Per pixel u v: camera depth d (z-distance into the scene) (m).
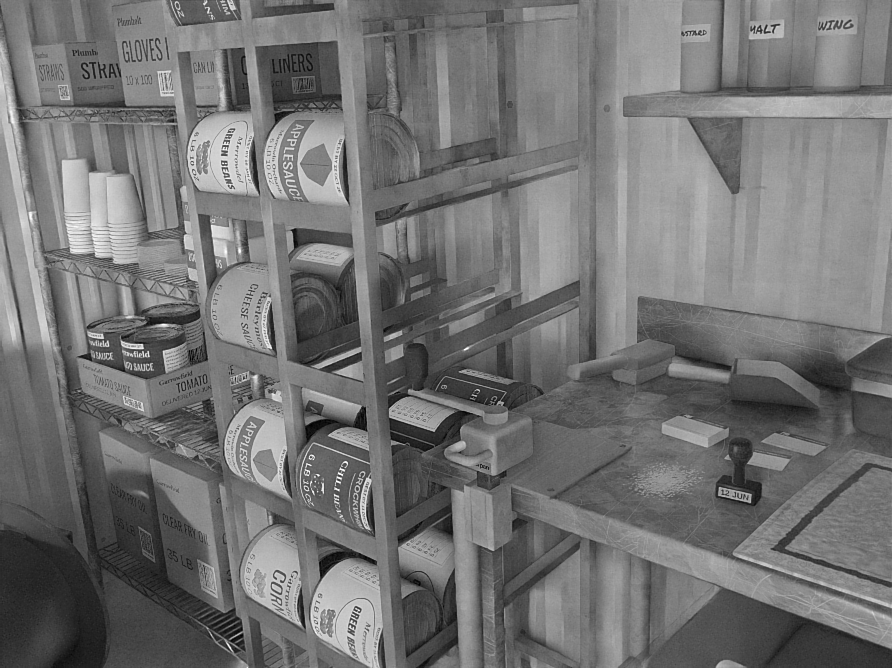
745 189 1.514
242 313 1.510
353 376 2.365
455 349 1.489
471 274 1.998
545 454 1.269
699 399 1.455
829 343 1.466
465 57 1.857
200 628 2.241
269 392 2.128
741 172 1.511
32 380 2.446
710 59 1.331
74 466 2.495
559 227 1.803
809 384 1.431
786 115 1.206
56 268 2.283
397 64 1.992
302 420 1.517
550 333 1.889
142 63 1.840
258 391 1.793
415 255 2.100
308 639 1.639
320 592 1.589
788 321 1.503
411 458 1.468
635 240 1.693
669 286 1.670
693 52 1.334
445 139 1.941
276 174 1.355
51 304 2.366
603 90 1.665
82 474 2.508
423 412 1.584
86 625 2.035
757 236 1.536
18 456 2.448
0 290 2.345
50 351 2.457
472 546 1.341
